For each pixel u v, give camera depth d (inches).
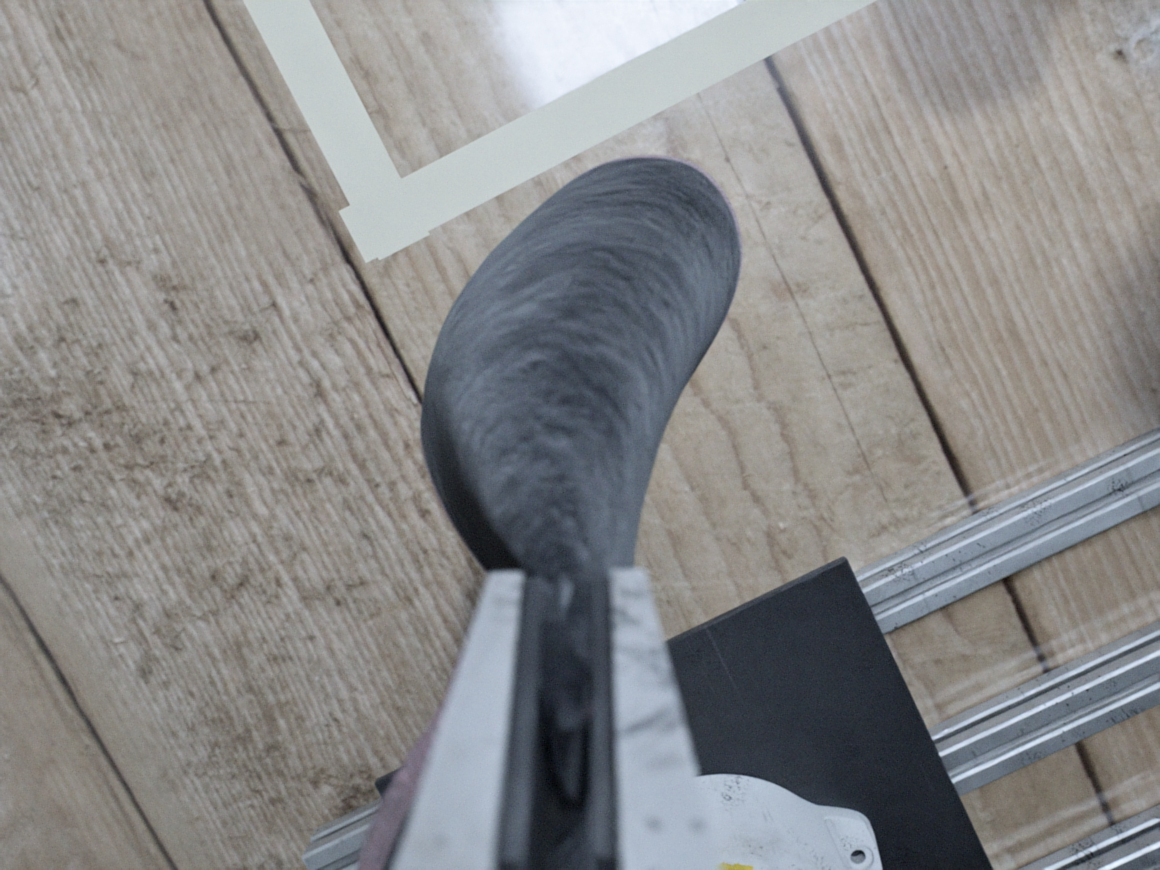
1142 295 21.98
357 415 22.05
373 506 22.33
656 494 22.40
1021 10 21.12
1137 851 22.54
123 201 21.34
